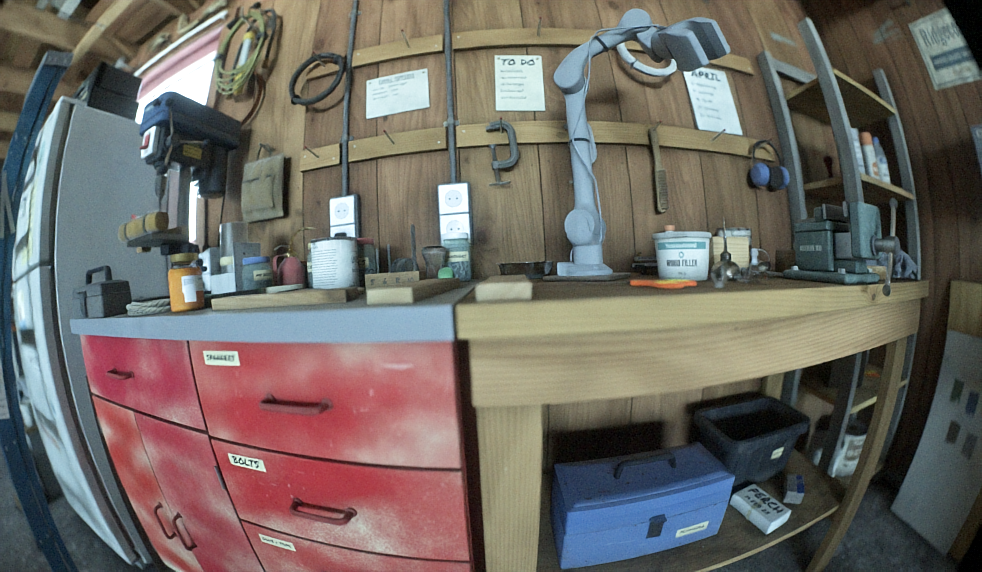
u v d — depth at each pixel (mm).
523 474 457
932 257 425
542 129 942
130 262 803
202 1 1046
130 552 526
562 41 901
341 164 1026
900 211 592
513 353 401
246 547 492
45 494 520
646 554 595
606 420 1036
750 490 652
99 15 598
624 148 945
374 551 453
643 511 585
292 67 1003
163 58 1026
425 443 421
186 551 535
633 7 873
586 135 683
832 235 377
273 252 1077
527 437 450
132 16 824
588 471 720
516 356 401
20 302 444
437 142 973
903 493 368
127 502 570
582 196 697
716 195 928
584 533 594
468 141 965
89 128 517
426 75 970
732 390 986
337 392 425
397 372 414
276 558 484
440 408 414
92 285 467
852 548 414
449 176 1002
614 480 667
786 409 761
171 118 627
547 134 943
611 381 394
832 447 631
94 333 456
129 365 475
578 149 686
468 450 490
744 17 809
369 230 1040
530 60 937
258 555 490
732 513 634
